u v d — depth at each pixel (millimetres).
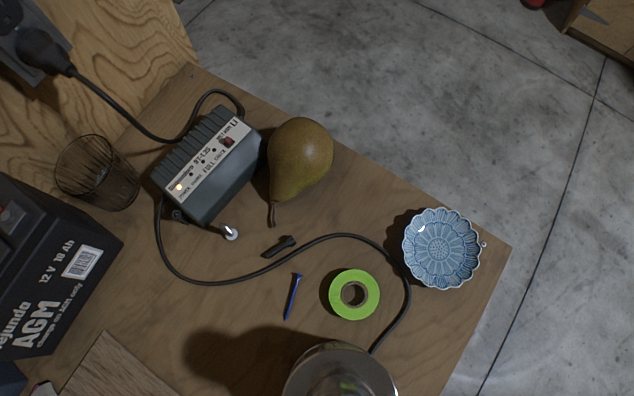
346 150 445
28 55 237
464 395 1130
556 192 1376
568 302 1226
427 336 371
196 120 462
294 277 395
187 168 382
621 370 1133
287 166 371
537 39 1661
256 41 1644
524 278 1262
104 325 375
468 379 1148
